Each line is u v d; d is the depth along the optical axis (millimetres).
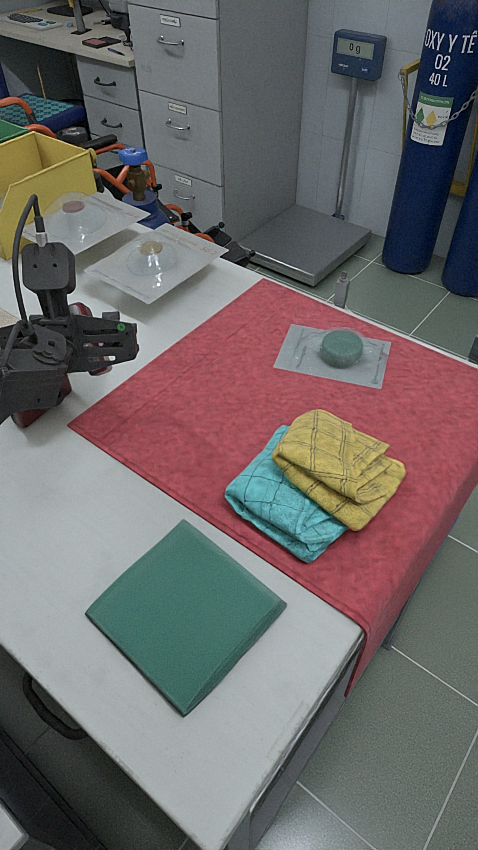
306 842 1180
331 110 2644
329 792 1240
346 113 2607
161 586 595
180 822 466
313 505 638
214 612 574
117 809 1224
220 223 2506
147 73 2407
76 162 1086
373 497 635
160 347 882
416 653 1442
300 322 914
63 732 614
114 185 1818
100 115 2780
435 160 2230
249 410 781
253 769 491
